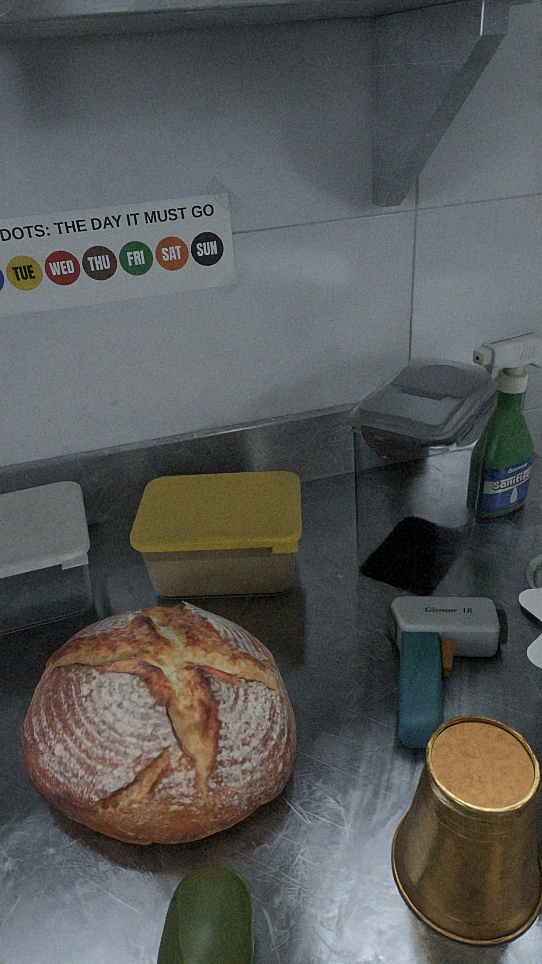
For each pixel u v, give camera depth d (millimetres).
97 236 728
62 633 718
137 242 742
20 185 687
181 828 490
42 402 807
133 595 762
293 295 820
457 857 422
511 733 441
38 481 836
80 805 496
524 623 685
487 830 405
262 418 894
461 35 546
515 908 441
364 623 700
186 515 735
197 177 726
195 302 794
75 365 795
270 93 703
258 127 716
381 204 759
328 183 764
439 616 642
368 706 611
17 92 647
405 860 473
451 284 867
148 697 495
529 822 415
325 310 840
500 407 781
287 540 687
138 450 850
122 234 734
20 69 639
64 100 660
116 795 484
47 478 837
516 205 835
